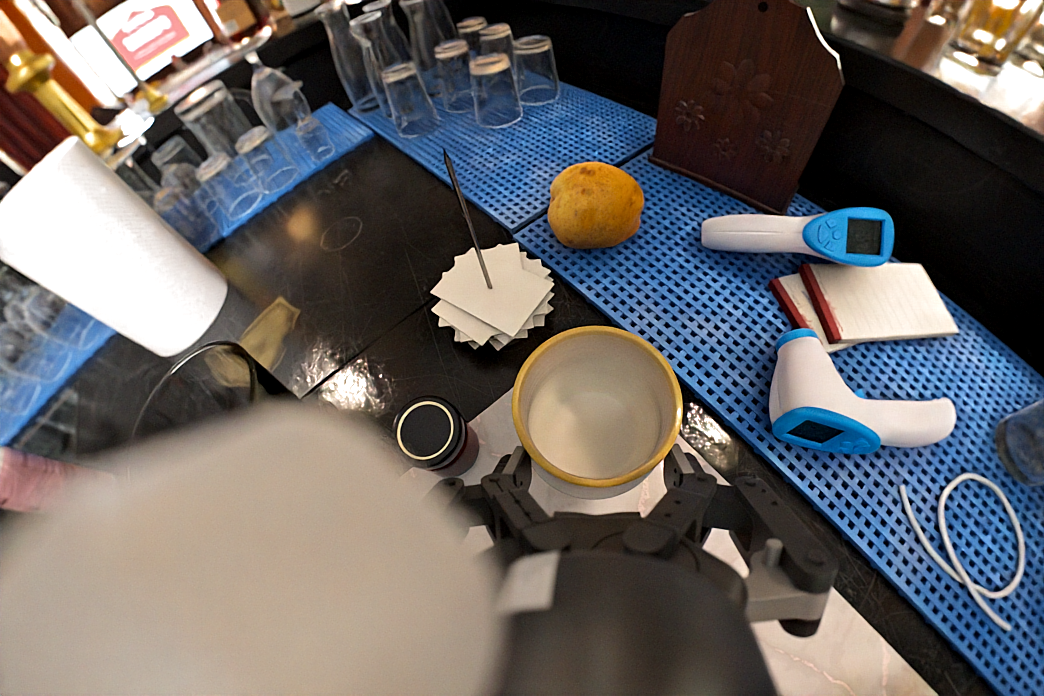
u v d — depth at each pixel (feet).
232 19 1.532
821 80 0.660
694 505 0.355
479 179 1.317
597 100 1.506
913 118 0.691
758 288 0.921
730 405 0.784
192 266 1.120
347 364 1.026
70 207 0.676
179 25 9.092
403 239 1.246
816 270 0.861
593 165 0.907
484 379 0.941
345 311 1.125
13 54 0.874
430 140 1.520
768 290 0.922
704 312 0.910
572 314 0.998
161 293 1.005
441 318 0.940
